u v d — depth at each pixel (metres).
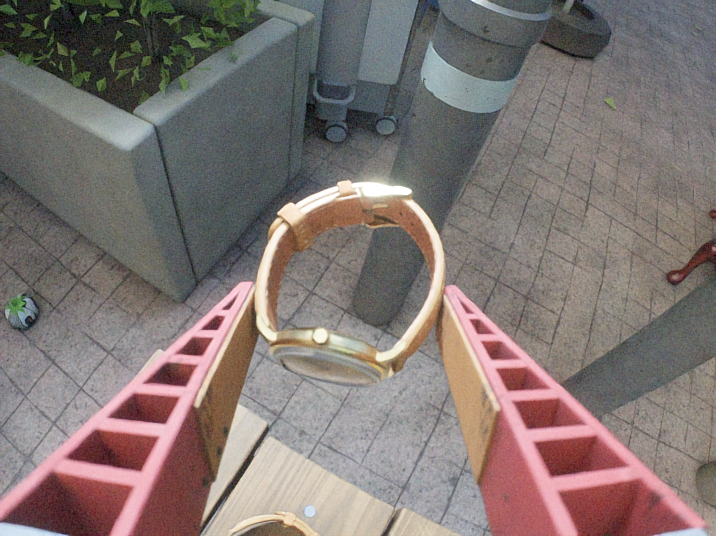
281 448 0.300
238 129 0.878
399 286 0.928
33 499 0.054
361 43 1.075
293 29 0.854
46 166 0.858
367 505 0.288
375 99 1.355
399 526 0.283
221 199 0.966
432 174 0.638
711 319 0.566
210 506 0.271
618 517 0.064
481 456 0.087
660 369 0.686
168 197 0.775
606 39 2.081
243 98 0.831
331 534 0.274
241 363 0.116
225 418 0.099
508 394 0.084
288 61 0.908
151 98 0.672
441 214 0.727
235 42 0.791
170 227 0.831
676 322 0.639
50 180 0.911
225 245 1.105
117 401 0.077
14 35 0.850
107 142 0.620
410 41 1.168
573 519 0.063
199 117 0.736
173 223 0.834
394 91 1.318
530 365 0.093
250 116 0.893
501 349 0.105
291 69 0.939
